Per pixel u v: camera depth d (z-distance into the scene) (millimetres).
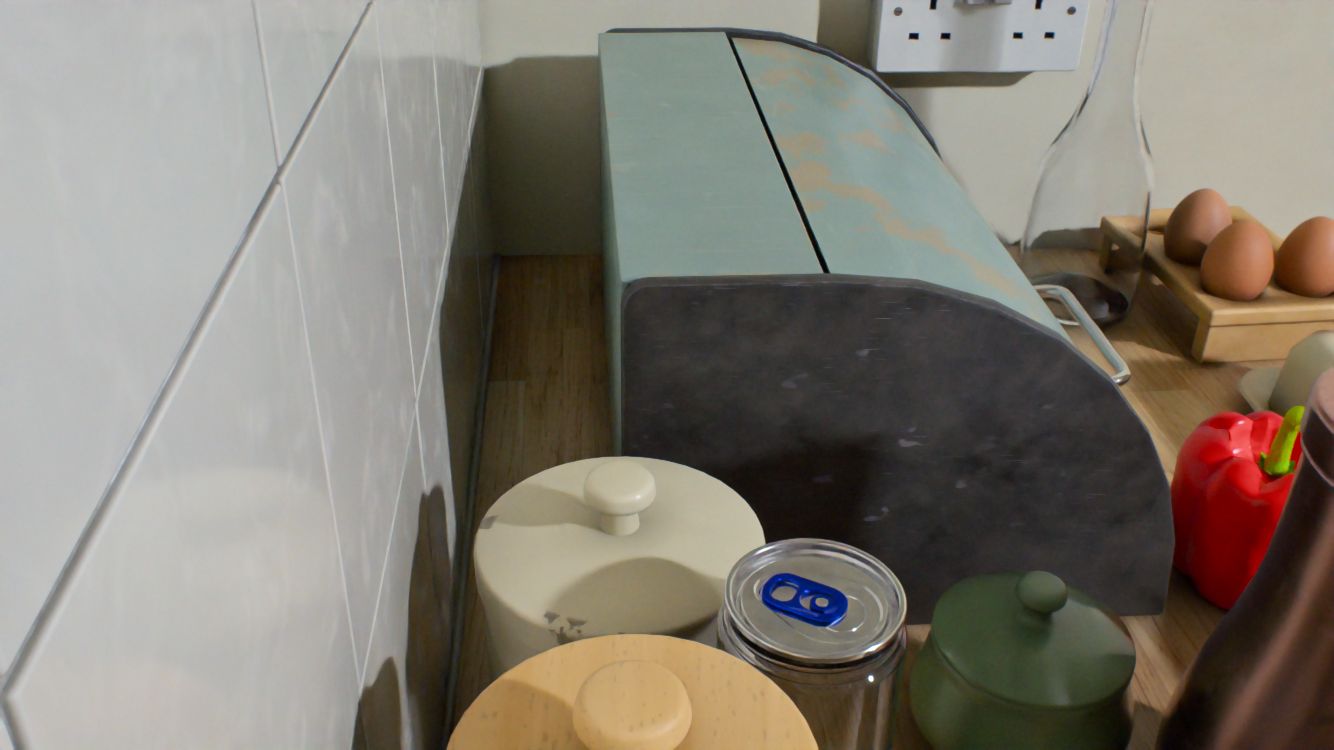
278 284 260
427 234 520
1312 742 408
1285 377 740
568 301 880
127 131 175
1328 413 385
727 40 797
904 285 501
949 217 617
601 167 814
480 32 852
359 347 354
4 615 135
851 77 805
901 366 519
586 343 828
